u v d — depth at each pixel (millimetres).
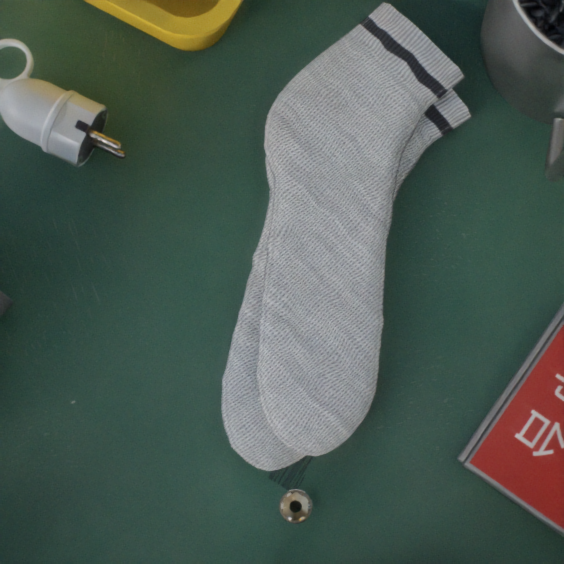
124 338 713
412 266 719
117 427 705
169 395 708
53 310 716
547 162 705
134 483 700
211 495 699
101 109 706
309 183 711
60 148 703
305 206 708
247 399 699
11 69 739
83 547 695
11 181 728
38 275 719
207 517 697
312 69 725
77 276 719
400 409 706
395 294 717
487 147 730
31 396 708
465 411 706
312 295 700
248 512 697
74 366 711
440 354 711
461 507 697
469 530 695
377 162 712
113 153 719
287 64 739
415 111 718
